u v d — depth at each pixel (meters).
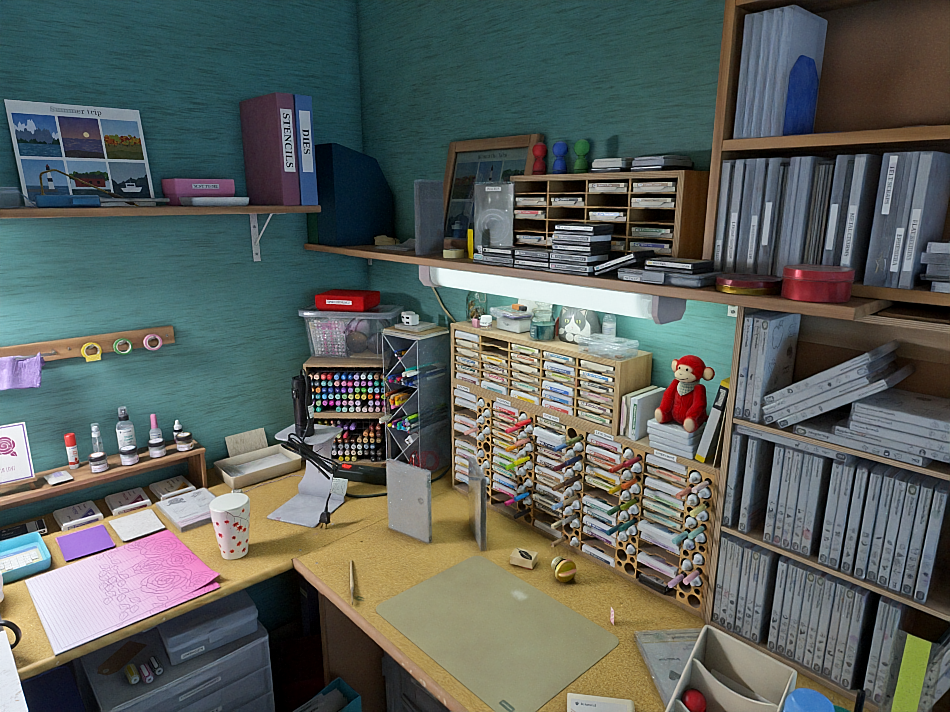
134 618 1.257
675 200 1.184
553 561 1.395
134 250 1.706
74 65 1.542
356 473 1.853
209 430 1.938
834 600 1.057
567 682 1.095
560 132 1.493
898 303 1.000
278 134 1.671
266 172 1.760
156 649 1.510
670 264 1.084
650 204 1.205
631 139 1.355
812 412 1.026
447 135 1.789
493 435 1.649
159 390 1.817
